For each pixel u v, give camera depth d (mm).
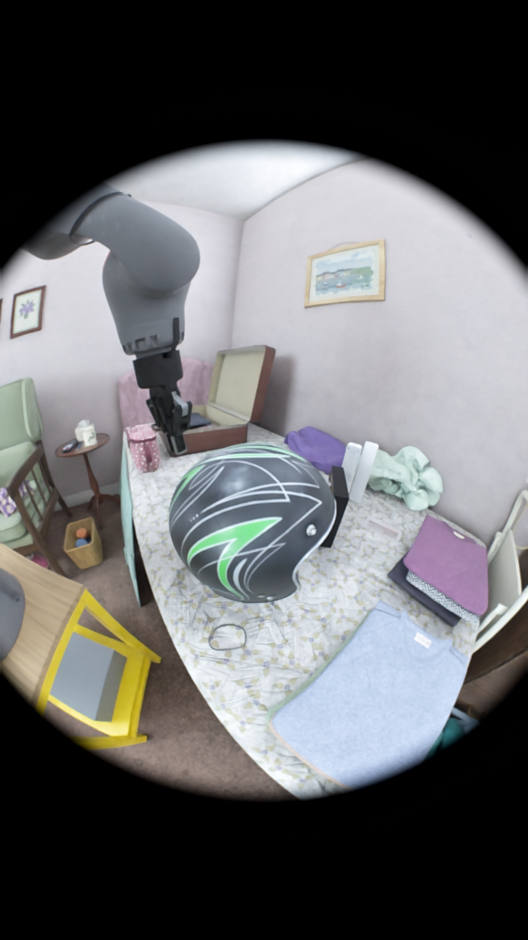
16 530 456
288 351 1086
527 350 219
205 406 1435
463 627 225
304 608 326
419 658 177
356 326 725
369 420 820
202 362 1412
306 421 1121
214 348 1469
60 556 799
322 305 813
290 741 97
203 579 273
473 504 511
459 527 527
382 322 628
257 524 228
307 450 930
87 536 884
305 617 309
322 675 178
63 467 1084
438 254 305
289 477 257
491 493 447
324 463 837
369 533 519
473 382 431
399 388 672
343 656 201
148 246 108
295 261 812
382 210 327
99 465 1279
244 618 303
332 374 907
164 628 653
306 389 1062
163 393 270
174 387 268
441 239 252
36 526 592
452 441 551
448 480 588
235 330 1448
